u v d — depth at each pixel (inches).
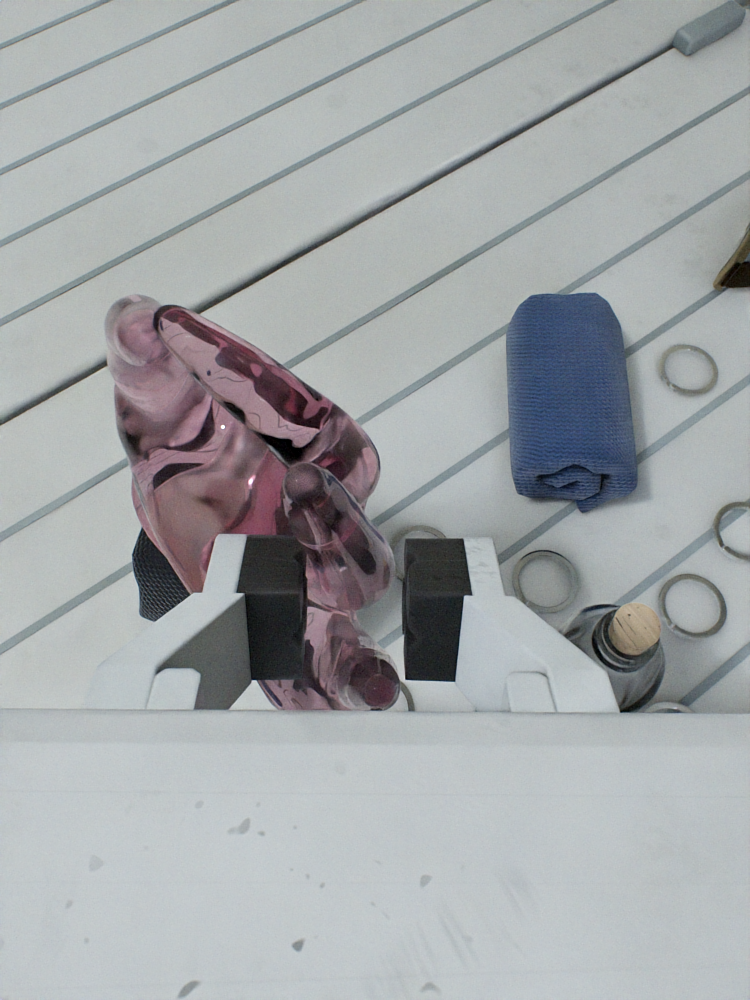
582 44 21.18
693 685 14.42
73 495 15.85
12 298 17.80
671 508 15.82
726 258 18.33
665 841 3.29
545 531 15.59
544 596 15.08
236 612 4.97
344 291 17.91
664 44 21.28
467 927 2.99
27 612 14.92
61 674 14.46
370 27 21.41
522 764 3.56
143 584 13.23
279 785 3.45
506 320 17.61
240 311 17.68
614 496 15.07
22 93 20.34
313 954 2.90
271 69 20.75
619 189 19.15
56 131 19.84
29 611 14.93
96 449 16.29
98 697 4.22
